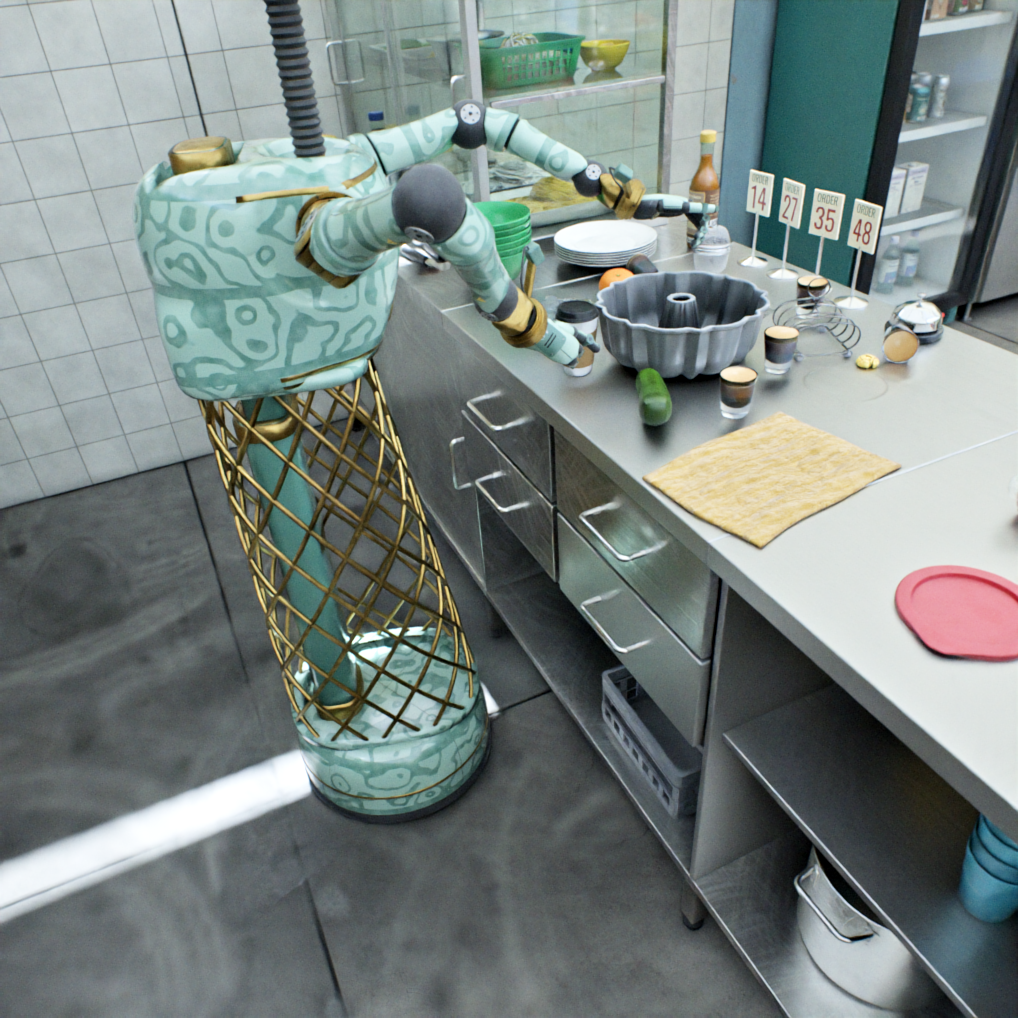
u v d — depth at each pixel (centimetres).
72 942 151.0
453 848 161.2
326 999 139.8
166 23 225.5
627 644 127.8
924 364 126.4
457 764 164.8
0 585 239.8
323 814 169.2
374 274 113.8
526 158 134.7
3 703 201.2
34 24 214.1
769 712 118.3
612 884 152.9
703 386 125.5
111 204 241.9
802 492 100.5
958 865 97.9
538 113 280.2
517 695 192.0
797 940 127.4
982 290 325.7
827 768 110.0
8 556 251.3
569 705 168.7
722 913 131.7
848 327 139.1
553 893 152.3
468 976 141.3
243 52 236.2
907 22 251.0
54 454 271.5
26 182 230.7
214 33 231.1
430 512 227.6
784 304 148.9
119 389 269.5
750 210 162.9
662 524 103.3
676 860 140.1
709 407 120.1
